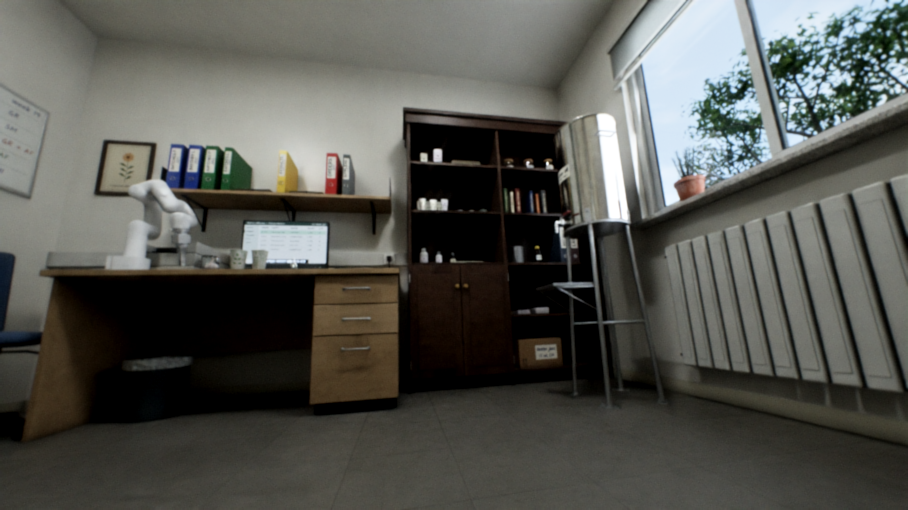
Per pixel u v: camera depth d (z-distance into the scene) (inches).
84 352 60.32
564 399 64.98
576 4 87.89
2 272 62.91
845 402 42.32
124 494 32.67
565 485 30.99
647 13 74.04
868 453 35.29
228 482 34.41
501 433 46.36
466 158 105.86
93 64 90.44
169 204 65.35
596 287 62.57
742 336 51.25
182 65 95.08
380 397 61.42
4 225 70.06
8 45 70.98
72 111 84.79
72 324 58.15
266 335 81.55
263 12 86.69
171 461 40.81
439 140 99.22
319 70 102.99
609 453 37.98
